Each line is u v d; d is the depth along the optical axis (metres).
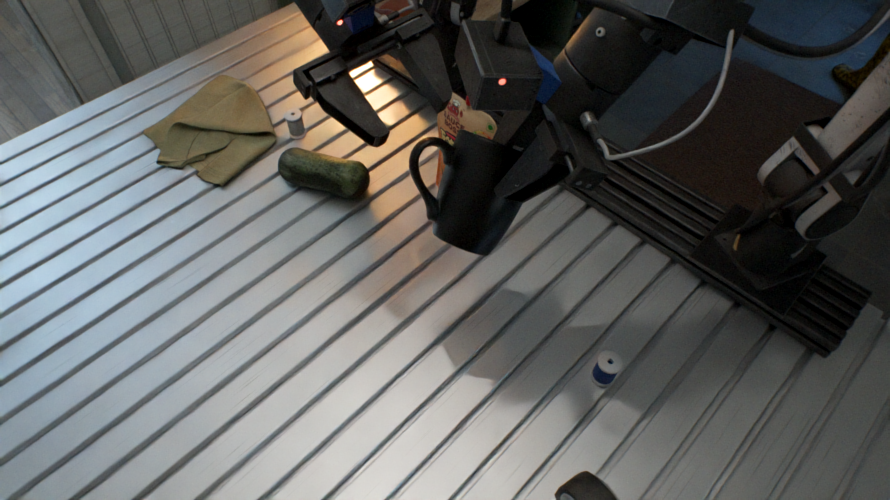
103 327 0.736
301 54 1.079
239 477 0.625
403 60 0.578
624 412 0.664
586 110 0.439
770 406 0.679
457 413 0.665
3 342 0.725
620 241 0.811
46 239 0.822
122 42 1.478
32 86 2.299
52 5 1.308
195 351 0.715
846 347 0.711
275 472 0.628
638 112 2.175
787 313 0.705
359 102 0.536
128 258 0.801
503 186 0.505
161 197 0.868
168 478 0.636
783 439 0.644
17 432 0.656
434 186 0.889
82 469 0.631
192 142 0.926
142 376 0.696
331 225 0.836
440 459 0.634
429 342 0.720
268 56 1.077
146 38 1.517
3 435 0.654
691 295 0.771
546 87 0.434
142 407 0.673
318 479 0.623
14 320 0.744
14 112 2.206
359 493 0.614
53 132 0.957
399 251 0.804
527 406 0.669
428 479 0.622
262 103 0.979
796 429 0.651
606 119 2.153
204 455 0.639
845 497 0.608
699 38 0.405
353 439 0.648
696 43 2.433
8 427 0.660
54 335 0.730
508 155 0.512
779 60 2.358
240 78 1.039
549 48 2.288
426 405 0.684
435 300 0.770
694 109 2.171
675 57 2.376
